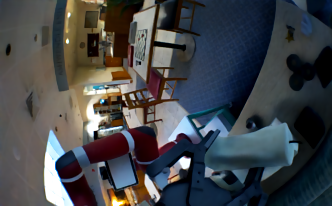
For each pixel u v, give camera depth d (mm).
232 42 1053
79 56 4620
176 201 81
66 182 231
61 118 2883
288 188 181
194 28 1460
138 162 560
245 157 99
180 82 1916
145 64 1168
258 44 826
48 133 1792
